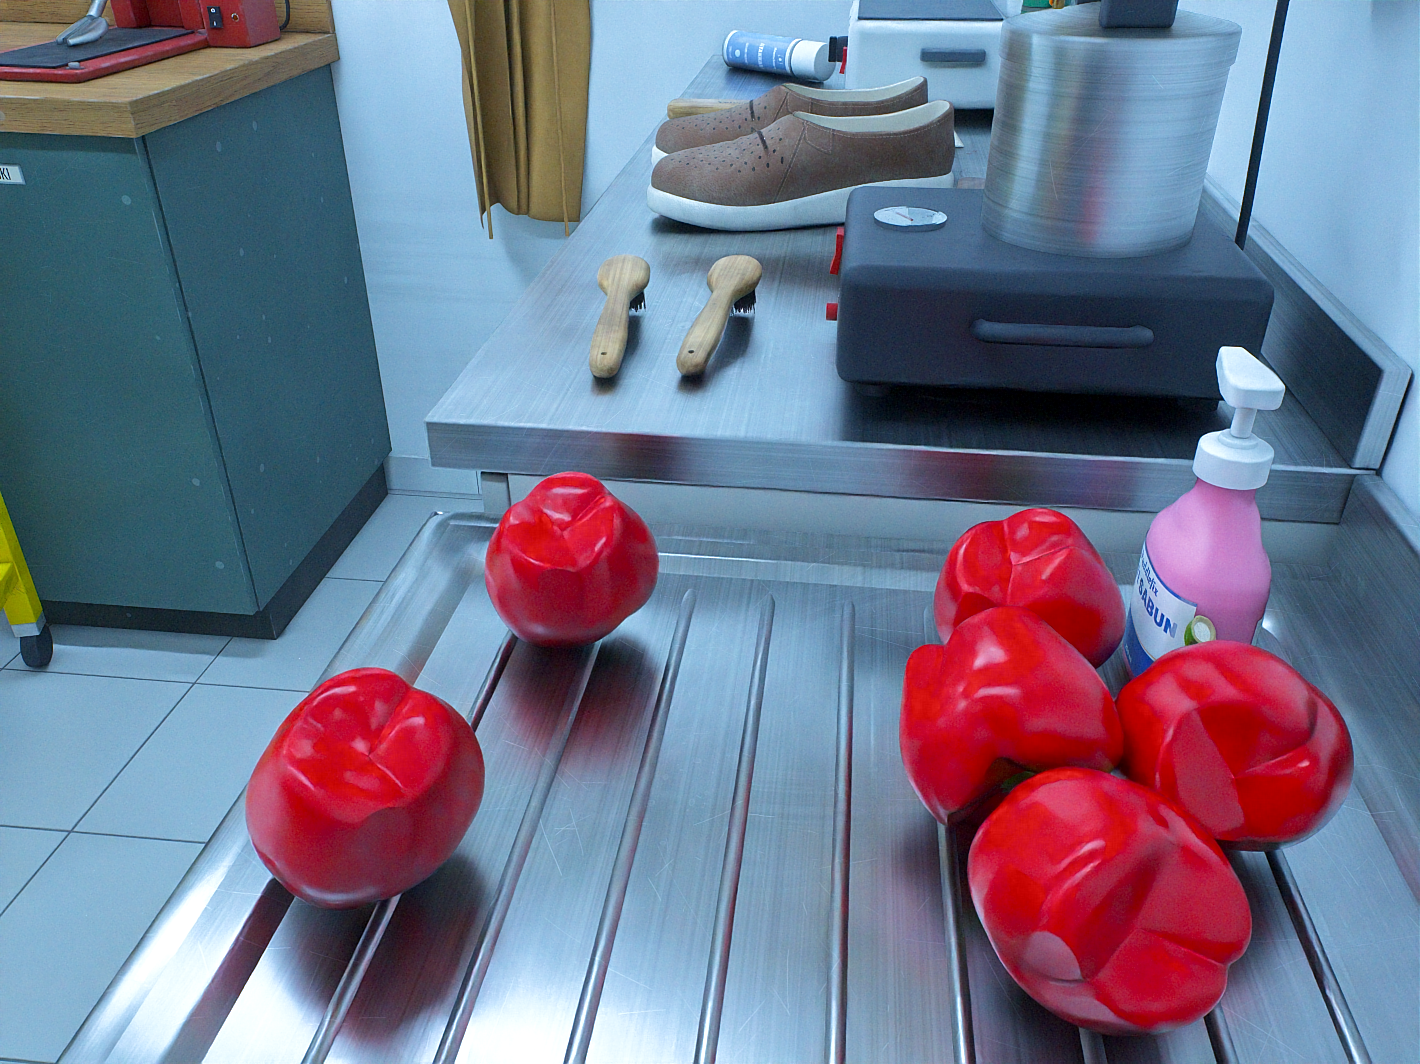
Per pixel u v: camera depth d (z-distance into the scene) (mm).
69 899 1505
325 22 1986
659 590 658
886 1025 415
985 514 687
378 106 2069
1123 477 662
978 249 714
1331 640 607
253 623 1978
